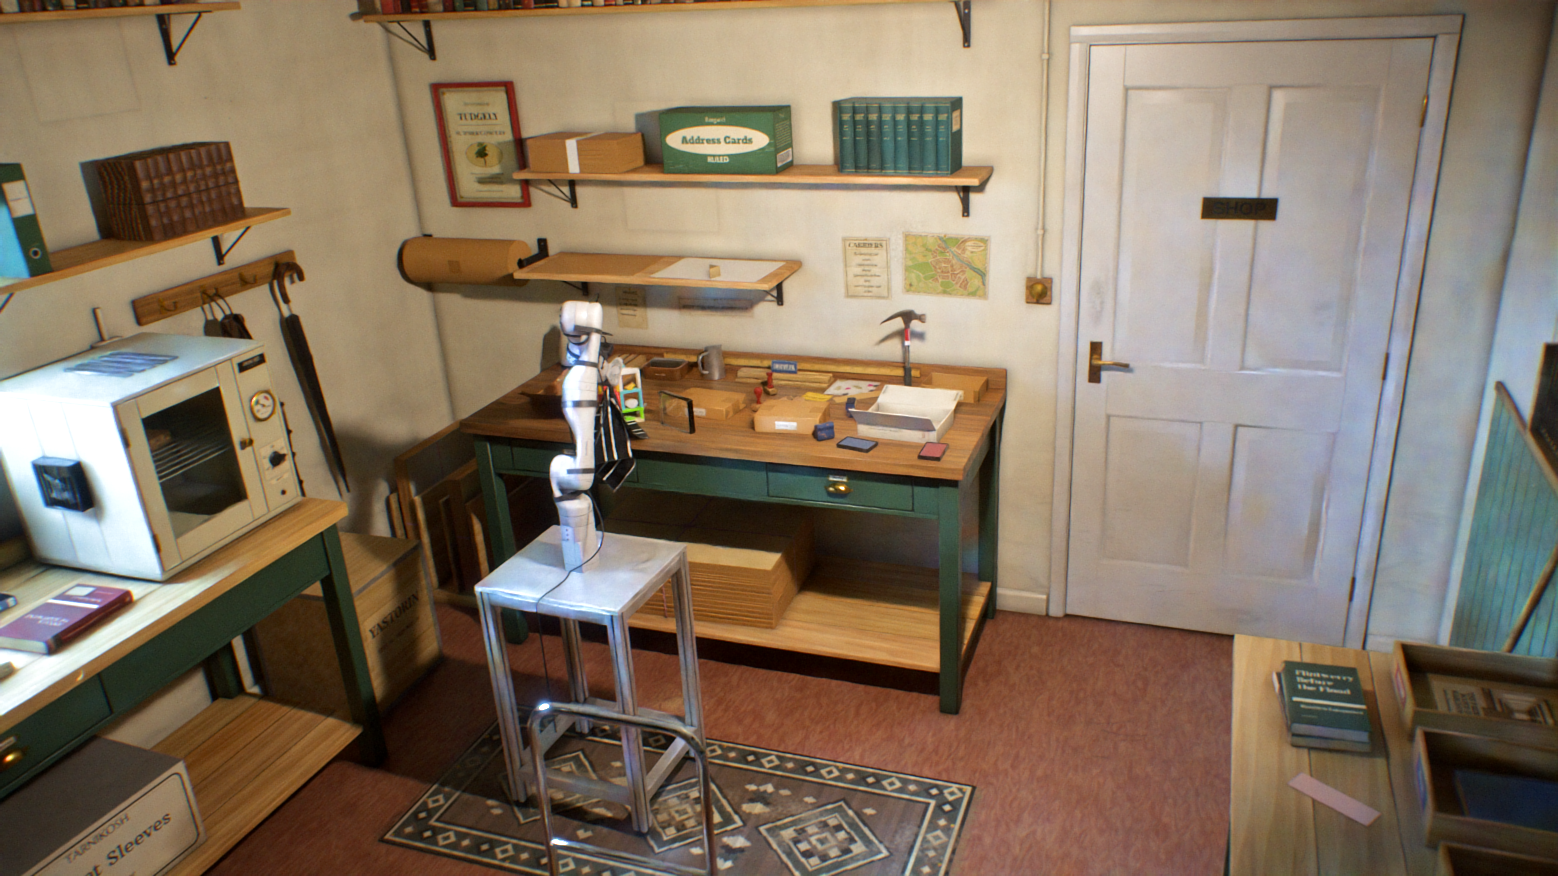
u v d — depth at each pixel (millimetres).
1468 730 2160
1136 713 3729
